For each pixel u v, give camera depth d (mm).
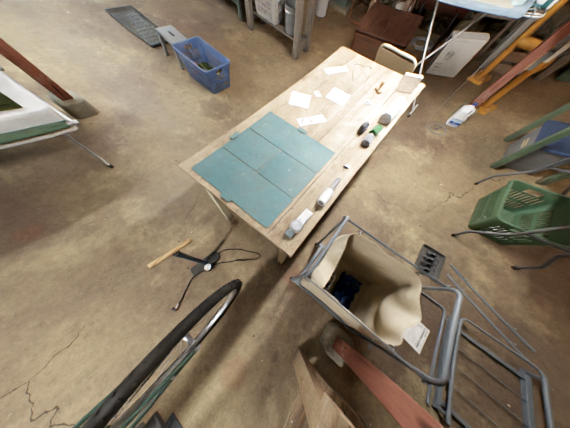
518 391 1426
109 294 1387
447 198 2085
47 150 1829
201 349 1293
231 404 1205
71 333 1297
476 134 2577
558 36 2078
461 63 2965
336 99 1339
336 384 1291
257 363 1288
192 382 1228
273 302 1451
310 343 1365
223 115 2302
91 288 1397
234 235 1653
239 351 1305
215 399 1208
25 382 1217
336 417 618
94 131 1976
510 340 1545
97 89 2214
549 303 1700
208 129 2175
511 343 1534
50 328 1305
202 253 1558
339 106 1312
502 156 2425
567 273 1830
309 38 2969
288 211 909
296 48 2854
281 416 1206
